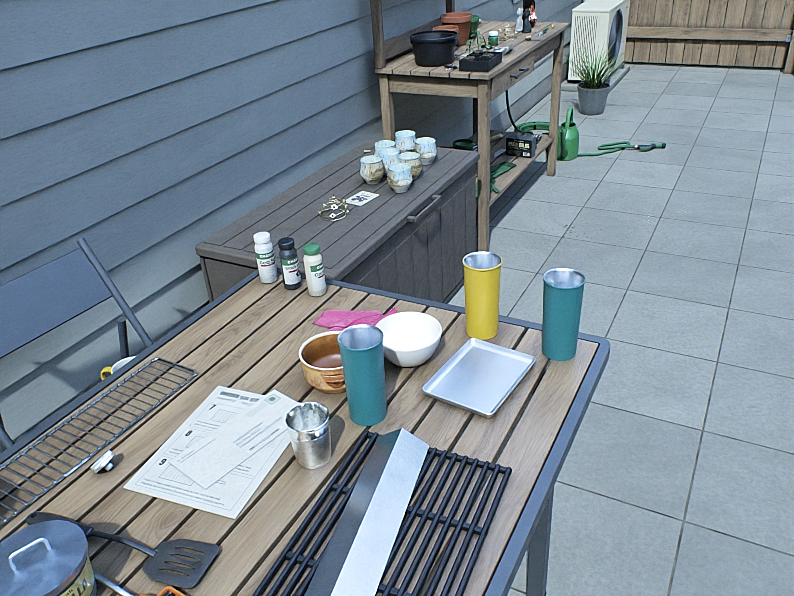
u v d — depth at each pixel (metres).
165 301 2.295
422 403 1.274
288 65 2.627
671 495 1.973
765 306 2.784
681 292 2.915
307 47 2.715
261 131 2.556
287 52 2.612
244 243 2.246
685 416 2.254
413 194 2.519
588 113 5.136
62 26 1.781
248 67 2.436
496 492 1.078
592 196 3.844
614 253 3.251
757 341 2.584
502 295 2.982
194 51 2.194
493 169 3.591
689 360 2.509
